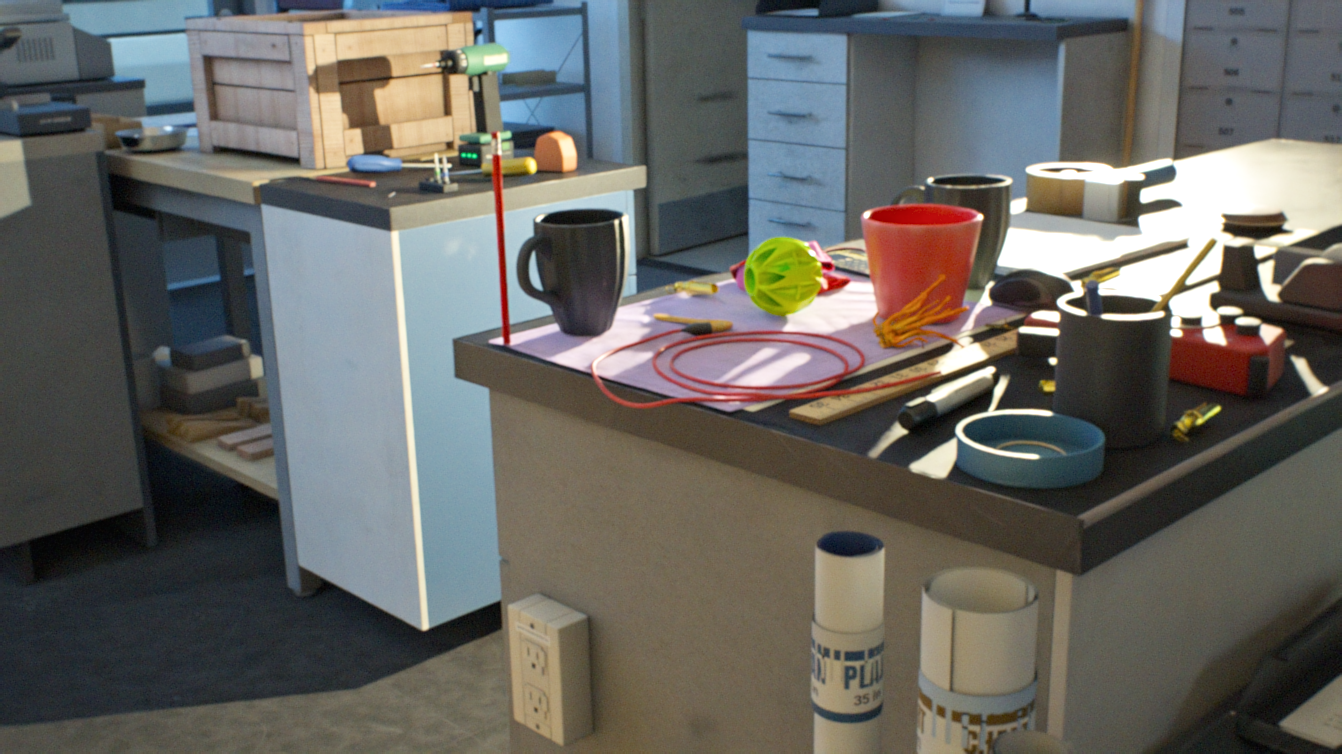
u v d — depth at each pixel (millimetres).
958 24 4239
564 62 6089
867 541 833
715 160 6222
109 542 3298
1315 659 1137
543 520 1350
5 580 3113
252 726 2505
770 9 4885
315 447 2750
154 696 2614
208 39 2991
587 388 1241
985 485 976
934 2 4730
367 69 2884
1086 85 4178
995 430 1053
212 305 5453
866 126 4707
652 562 1249
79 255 3020
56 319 3013
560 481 1318
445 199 2467
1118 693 1023
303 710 2553
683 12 5911
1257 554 1145
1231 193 1993
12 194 2904
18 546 3065
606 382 1223
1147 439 1038
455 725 2491
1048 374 1213
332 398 2664
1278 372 1169
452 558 2627
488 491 2655
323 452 2732
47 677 2693
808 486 1080
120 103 3818
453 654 2739
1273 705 1094
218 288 5722
